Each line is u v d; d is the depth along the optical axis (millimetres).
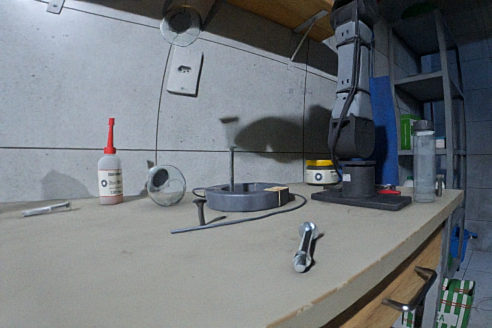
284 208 310
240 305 82
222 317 69
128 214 166
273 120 589
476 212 1662
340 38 356
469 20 1657
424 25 1157
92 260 64
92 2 146
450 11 1763
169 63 326
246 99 513
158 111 318
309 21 580
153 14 266
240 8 459
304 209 311
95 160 200
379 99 921
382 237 201
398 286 247
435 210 300
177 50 332
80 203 146
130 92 258
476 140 1680
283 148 620
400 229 224
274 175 591
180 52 339
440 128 1879
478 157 1669
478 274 1242
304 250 143
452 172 958
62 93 137
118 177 199
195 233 166
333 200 361
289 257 149
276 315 81
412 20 1113
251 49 511
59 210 103
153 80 300
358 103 336
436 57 1884
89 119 187
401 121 1188
